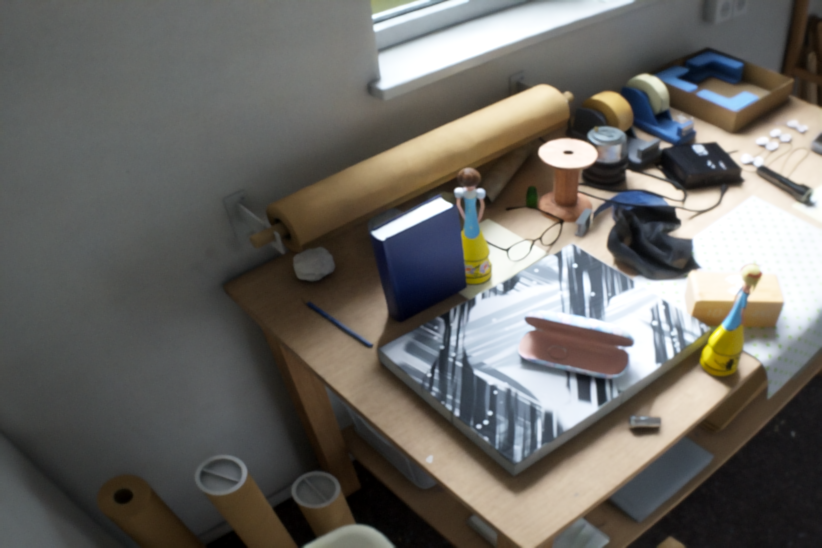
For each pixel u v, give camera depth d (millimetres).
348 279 1337
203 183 1209
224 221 1284
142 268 1230
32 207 1031
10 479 1005
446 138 1311
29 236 1055
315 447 1761
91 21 919
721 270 1274
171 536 1286
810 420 1960
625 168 1490
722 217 1385
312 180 1354
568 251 1289
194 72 1073
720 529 1740
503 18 1483
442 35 1433
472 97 1478
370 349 1206
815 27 2224
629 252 1270
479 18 1490
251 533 1220
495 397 1065
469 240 1231
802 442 1907
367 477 1980
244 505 1144
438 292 1252
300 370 1493
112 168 1083
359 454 1770
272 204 1203
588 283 1225
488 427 1025
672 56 1837
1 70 877
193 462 1617
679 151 1494
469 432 1041
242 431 1660
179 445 1554
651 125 1607
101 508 1192
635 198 1409
